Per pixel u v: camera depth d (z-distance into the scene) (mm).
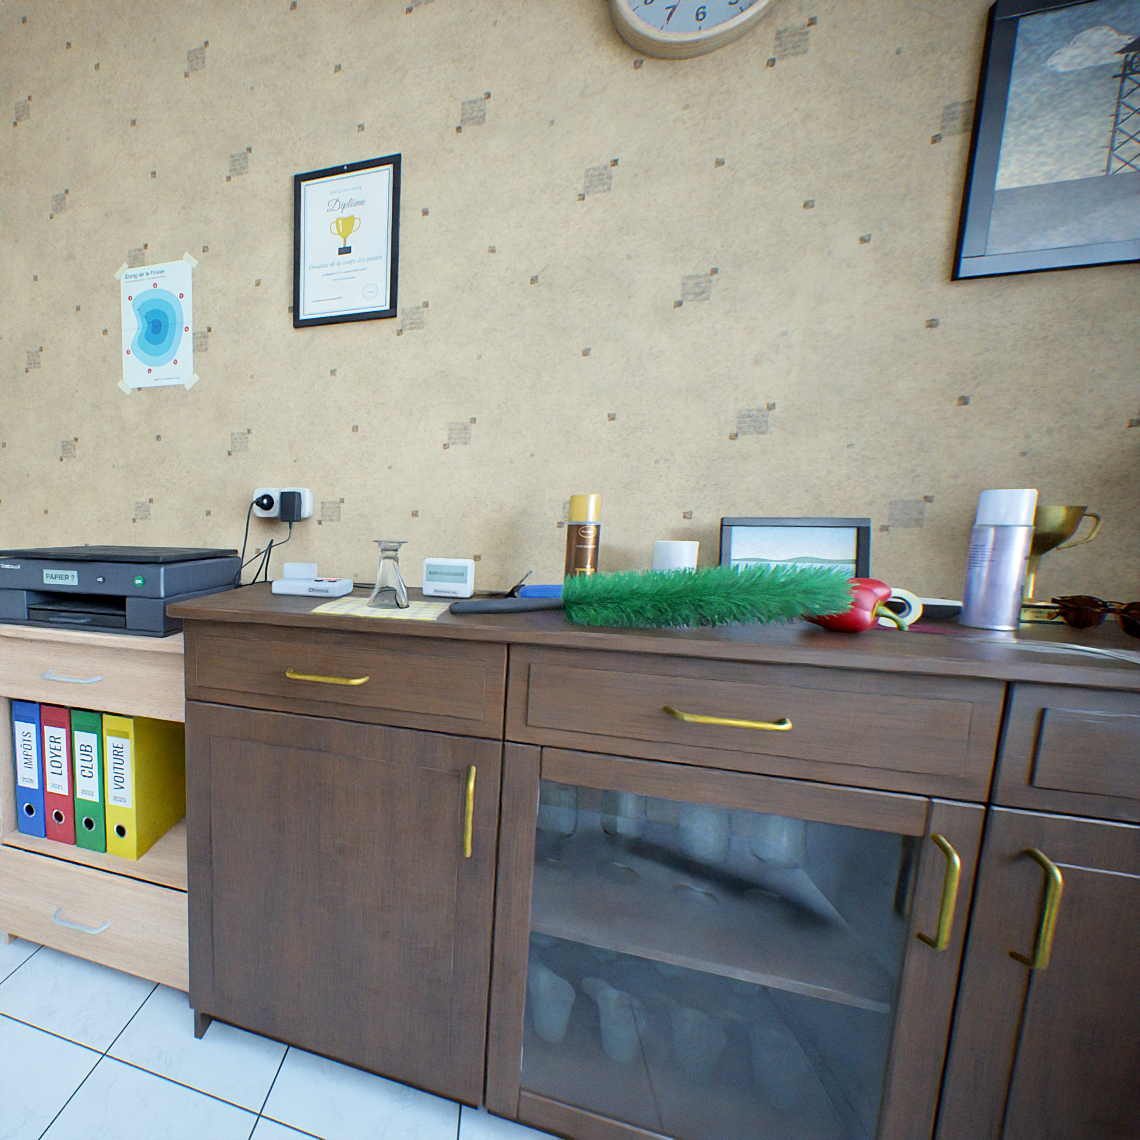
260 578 1433
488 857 852
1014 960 658
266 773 959
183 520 1489
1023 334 926
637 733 762
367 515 1323
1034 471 939
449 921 879
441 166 1189
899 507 1002
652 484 1124
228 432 1418
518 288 1166
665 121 1053
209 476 1449
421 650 852
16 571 1183
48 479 1622
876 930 817
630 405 1122
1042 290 913
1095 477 916
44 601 1231
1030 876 645
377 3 1196
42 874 1249
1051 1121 660
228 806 992
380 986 931
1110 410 902
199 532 1477
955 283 946
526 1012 1060
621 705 764
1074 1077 649
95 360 1526
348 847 923
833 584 702
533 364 1172
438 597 1108
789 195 1005
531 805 822
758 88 1003
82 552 1149
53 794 1277
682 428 1097
